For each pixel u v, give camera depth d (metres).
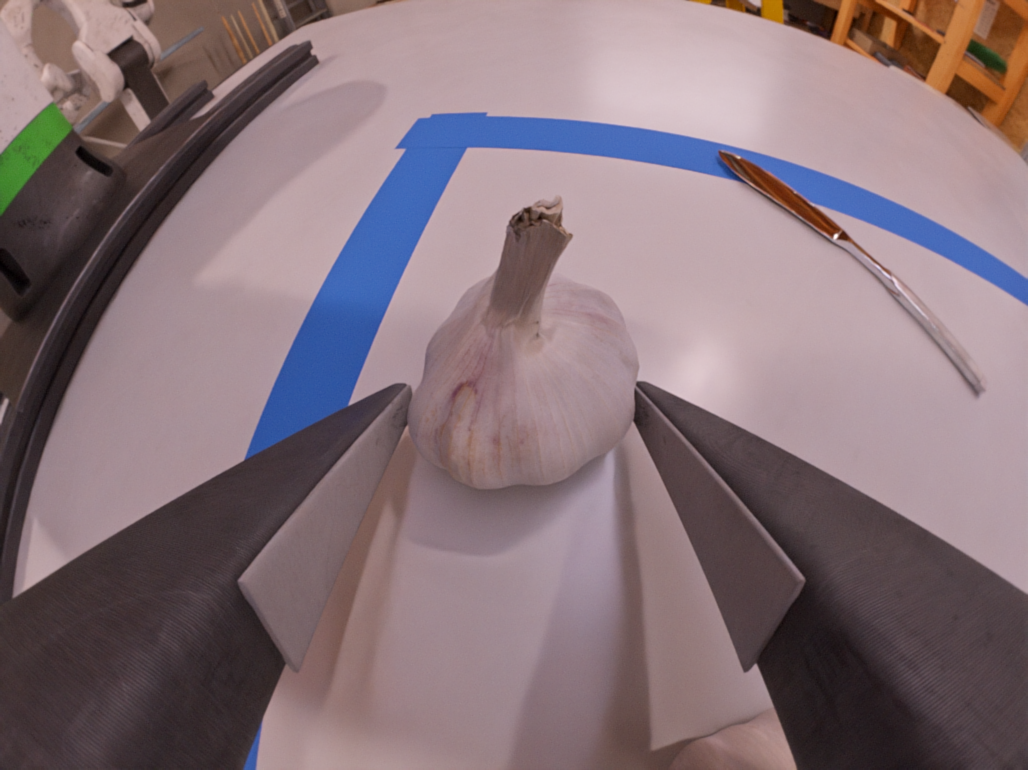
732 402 0.115
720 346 0.124
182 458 0.126
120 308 0.173
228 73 1.641
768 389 0.116
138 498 0.120
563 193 0.161
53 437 0.140
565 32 0.262
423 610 0.099
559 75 0.217
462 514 0.110
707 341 0.125
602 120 0.187
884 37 0.948
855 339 0.120
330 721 0.086
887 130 0.190
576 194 0.160
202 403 0.135
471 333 0.080
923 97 0.242
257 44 1.734
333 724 0.085
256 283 0.159
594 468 0.112
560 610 0.097
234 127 0.238
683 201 0.154
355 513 0.065
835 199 0.152
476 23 0.295
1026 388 0.096
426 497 0.113
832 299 0.128
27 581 0.103
